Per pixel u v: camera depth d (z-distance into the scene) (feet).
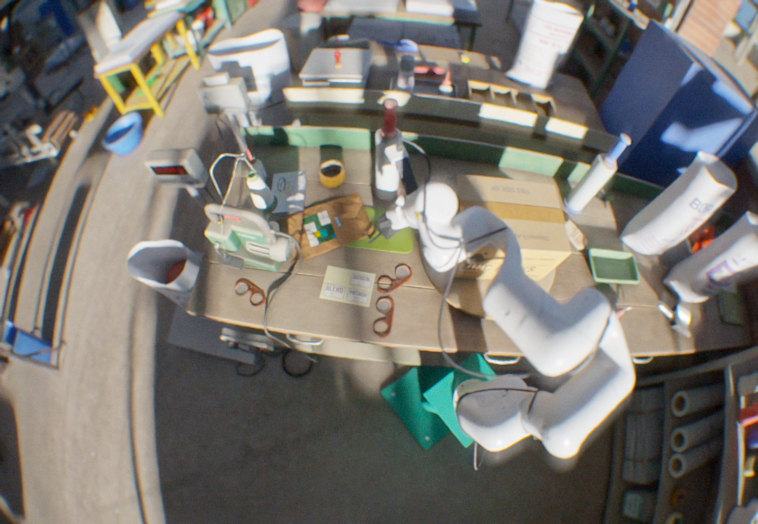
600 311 1.175
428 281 3.138
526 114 3.844
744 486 1.494
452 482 4.596
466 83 4.549
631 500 3.567
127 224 6.666
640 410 4.209
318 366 5.451
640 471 3.653
